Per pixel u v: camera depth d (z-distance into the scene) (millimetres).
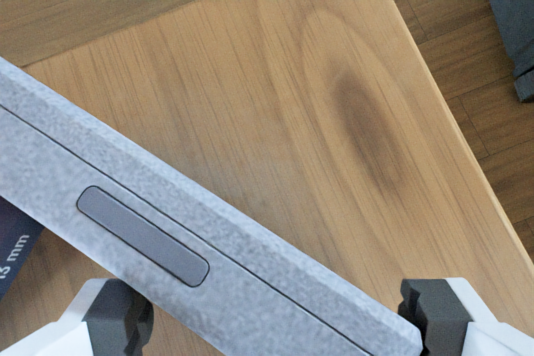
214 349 177
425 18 1187
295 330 81
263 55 202
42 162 91
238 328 81
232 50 203
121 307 91
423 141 188
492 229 179
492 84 1137
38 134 92
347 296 82
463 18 1180
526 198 1074
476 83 1141
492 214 180
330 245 182
